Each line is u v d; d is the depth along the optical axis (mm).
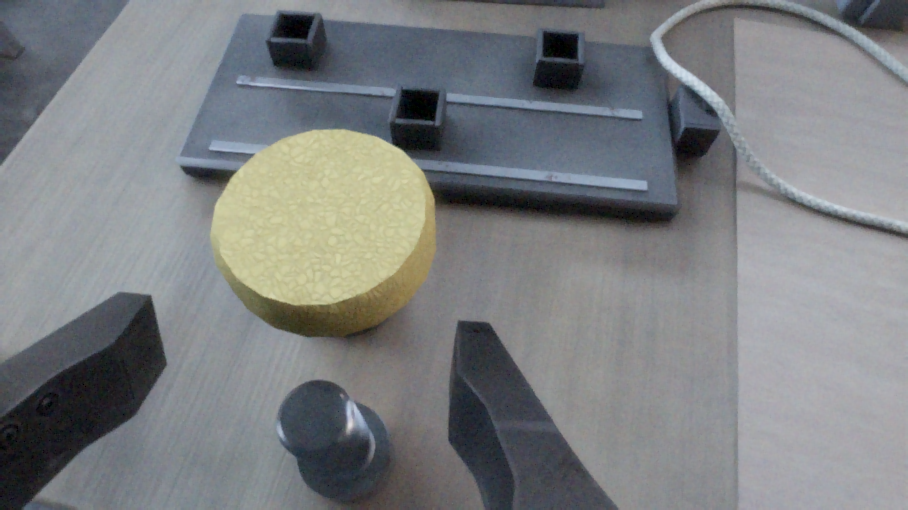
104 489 190
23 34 1567
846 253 237
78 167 256
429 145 245
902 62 293
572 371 212
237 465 195
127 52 293
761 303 225
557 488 111
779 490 191
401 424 202
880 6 296
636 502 190
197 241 238
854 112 276
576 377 211
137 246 236
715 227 244
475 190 239
